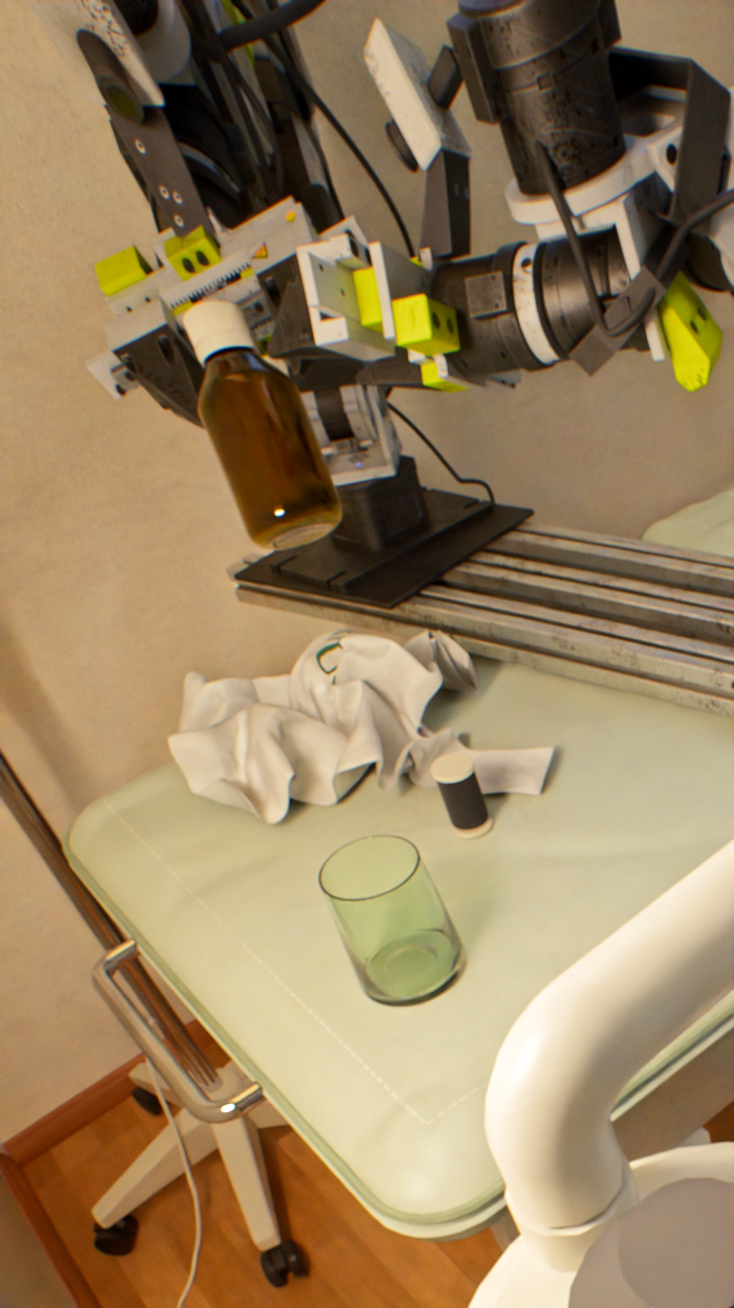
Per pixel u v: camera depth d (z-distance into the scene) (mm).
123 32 580
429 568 1011
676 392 1619
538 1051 193
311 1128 660
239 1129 1340
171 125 658
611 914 733
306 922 753
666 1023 202
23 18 1005
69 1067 1489
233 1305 1323
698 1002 206
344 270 506
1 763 965
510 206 496
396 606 974
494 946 720
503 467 1485
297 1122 665
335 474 978
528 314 532
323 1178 1443
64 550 1148
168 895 795
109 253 1064
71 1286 1311
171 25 635
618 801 819
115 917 836
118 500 1160
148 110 604
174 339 634
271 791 813
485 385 599
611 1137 214
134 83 595
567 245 519
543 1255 228
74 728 1257
